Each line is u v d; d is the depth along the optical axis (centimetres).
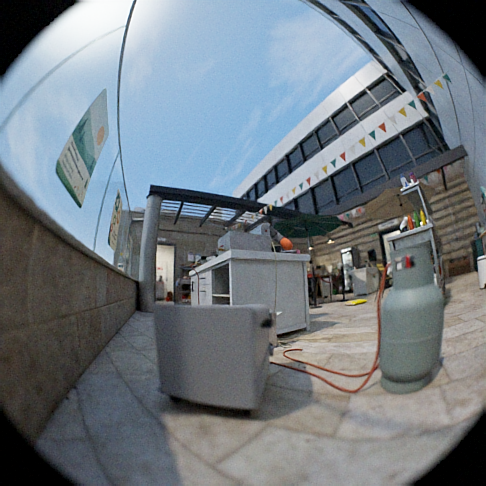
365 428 26.2
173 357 53.0
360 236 690.7
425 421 13.6
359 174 708.8
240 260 167.2
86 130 67.6
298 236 606.9
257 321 52.5
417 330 37.4
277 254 177.5
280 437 33.4
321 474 14.2
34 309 28.8
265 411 49.8
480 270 88.3
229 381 47.6
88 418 24.9
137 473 11.8
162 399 54.1
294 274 191.3
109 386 51.9
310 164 979.8
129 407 41.7
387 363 44.3
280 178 1282.1
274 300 173.2
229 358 49.6
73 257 65.0
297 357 107.0
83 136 66.9
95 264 101.0
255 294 165.8
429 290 39.7
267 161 1411.0
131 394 51.7
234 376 47.8
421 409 19.7
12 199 18.1
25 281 26.0
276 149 1301.2
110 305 139.0
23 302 23.4
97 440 17.3
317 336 152.2
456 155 184.9
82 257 77.2
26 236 27.0
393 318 47.4
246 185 1724.5
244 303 159.1
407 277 47.4
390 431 19.3
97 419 26.9
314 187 981.8
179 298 589.8
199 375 49.8
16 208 20.7
